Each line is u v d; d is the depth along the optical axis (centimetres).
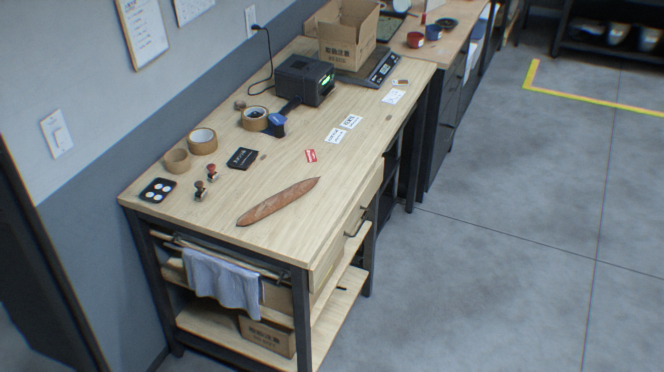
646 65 425.1
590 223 295.6
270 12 238.5
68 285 170.0
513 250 281.2
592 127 362.9
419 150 273.7
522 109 379.6
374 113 216.0
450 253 279.9
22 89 137.7
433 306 255.2
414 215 300.9
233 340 219.9
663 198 310.3
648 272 269.8
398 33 273.4
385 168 265.7
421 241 286.3
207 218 172.0
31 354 237.3
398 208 305.2
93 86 158.5
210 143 194.5
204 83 208.0
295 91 218.6
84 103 157.2
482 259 276.7
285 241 164.4
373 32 239.3
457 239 287.2
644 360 233.5
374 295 260.1
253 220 168.3
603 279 266.7
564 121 368.3
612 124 365.4
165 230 192.0
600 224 294.9
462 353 236.5
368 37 234.5
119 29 161.8
